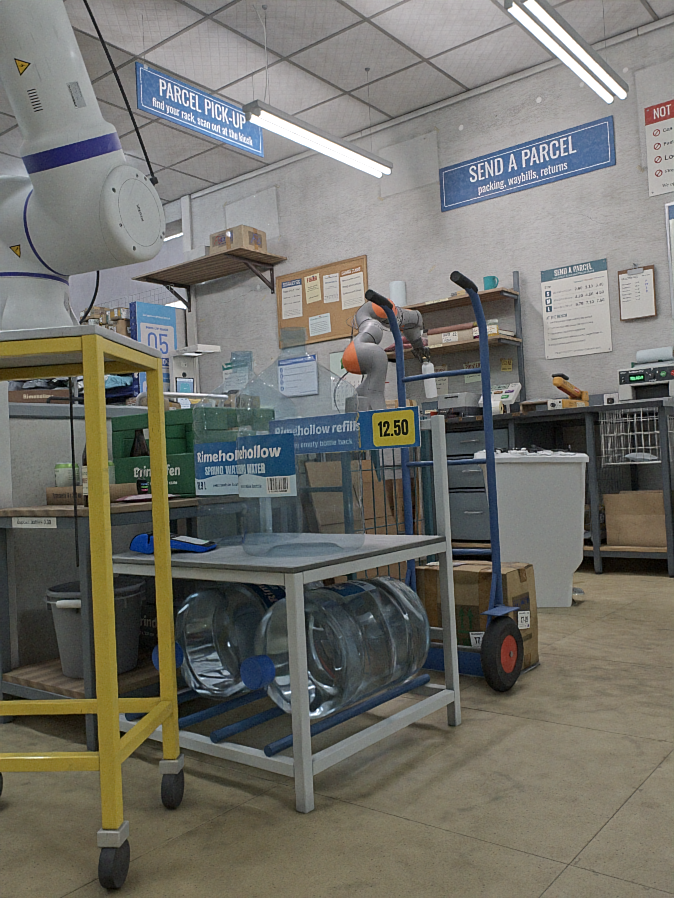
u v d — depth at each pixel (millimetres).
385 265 5747
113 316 6381
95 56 4627
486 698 2080
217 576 1583
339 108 5470
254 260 6254
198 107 4502
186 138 5834
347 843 1326
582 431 4856
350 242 5941
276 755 1513
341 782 1581
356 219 5904
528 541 3276
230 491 1886
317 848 1315
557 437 4866
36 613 2316
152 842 1366
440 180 5448
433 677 2306
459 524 4591
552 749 1699
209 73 4895
